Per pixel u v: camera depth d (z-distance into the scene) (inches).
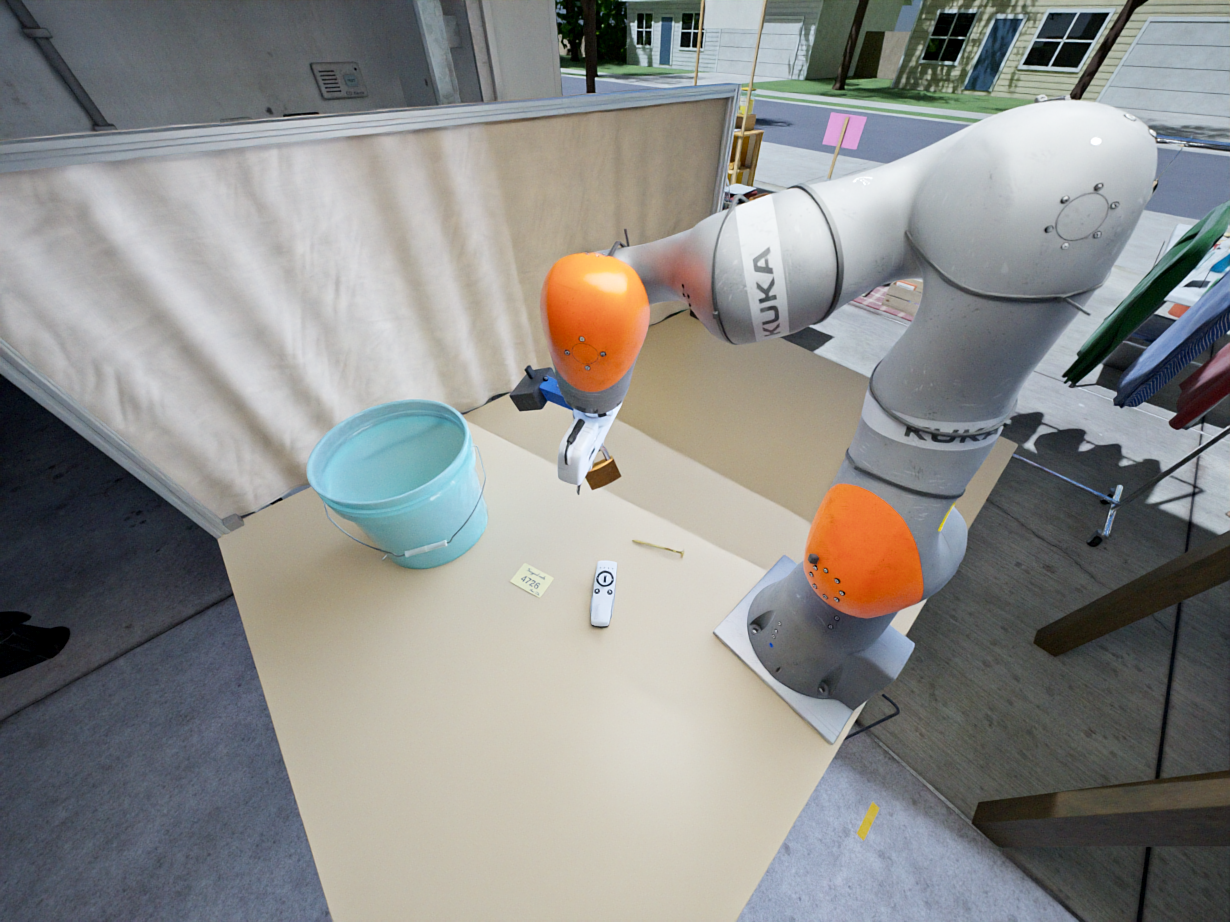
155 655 63.97
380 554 39.07
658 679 31.95
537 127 41.22
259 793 52.77
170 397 33.38
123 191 26.57
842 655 27.71
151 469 33.67
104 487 86.58
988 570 76.40
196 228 29.40
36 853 48.68
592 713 30.30
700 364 62.04
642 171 52.46
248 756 55.40
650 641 33.92
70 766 54.36
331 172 32.75
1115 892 47.85
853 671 28.48
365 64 45.91
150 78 37.17
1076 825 40.36
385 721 29.75
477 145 38.50
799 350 65.20
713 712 30.46
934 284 14.04
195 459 36.56
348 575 37.54
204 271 30.94
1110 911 46.81
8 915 45.30
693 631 34.54
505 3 36.78
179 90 38.55
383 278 39.24
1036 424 105.37
